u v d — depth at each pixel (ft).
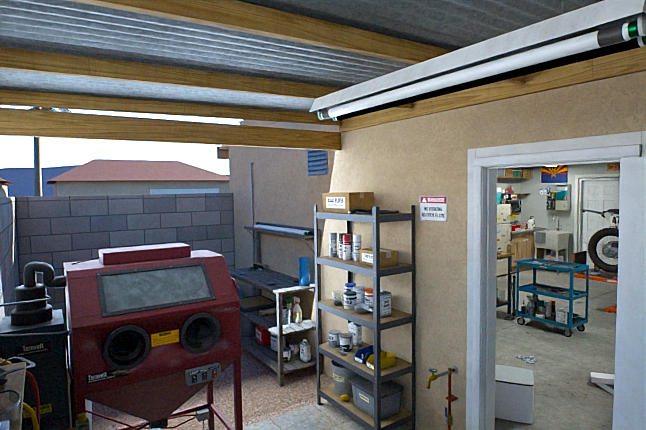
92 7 4.634
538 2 4.823
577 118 7.031
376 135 11.246
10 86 7.821
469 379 9.062
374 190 11.412
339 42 5.287
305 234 13.632
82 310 7.123
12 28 5.056
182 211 18.381
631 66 6.233
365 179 11.705
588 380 12.935
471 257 8.895
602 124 6.718
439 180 9.547
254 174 17.667
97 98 8.730
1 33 5.194
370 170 11.512
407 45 5.942
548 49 3.332
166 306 7.760
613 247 20.217
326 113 5.927
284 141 11.485
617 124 6.539
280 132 11.407
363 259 10.380
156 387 7.808
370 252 10.119
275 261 16.425
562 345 15.879
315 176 13.800
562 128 7.244
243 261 19.033
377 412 9.714
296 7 4.883
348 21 5.343
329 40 5.202
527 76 7.590
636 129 6.328
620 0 2.870
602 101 6.701
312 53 6.549
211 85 7.234
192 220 18.640
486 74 3.838
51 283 7.860
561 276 28.172
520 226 30.628
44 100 8.211
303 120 11.532
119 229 16.995
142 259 8.445
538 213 31.721
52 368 7.436
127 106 9.058
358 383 10.712
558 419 10.793
